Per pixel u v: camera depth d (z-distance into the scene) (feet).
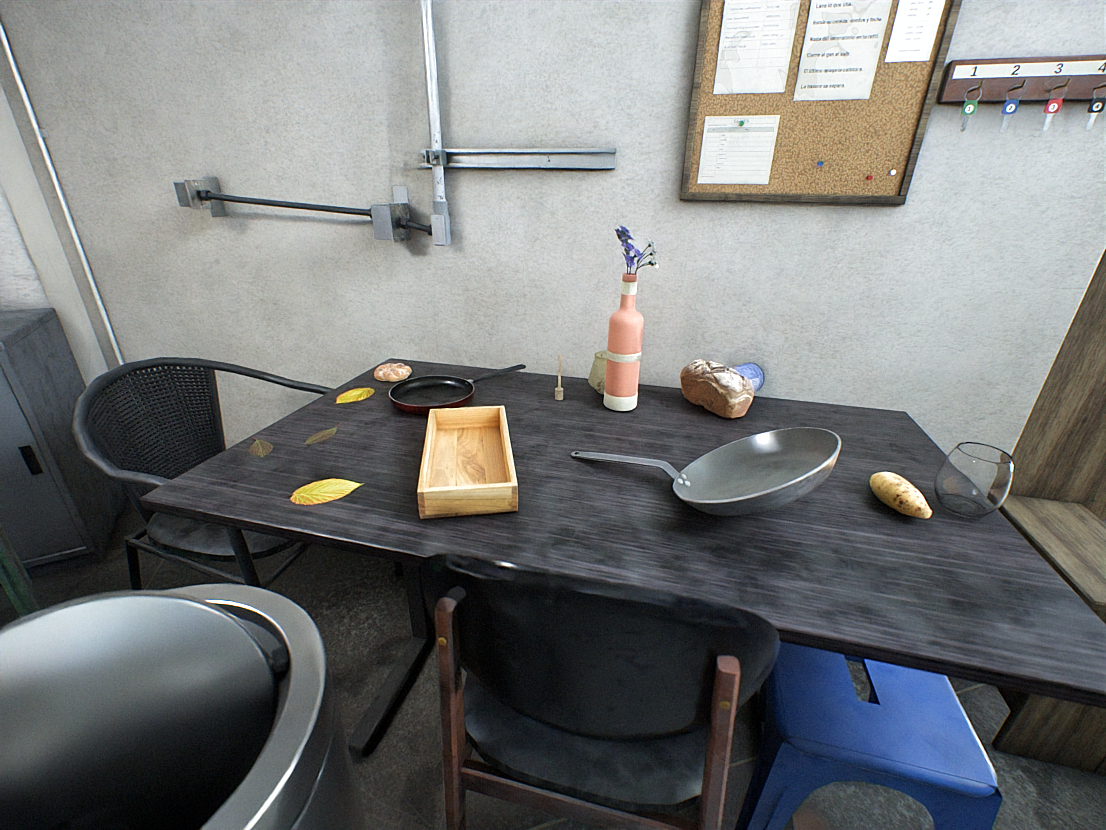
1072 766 3.730
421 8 3.615
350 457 3.082
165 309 5.572
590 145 3.824
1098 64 2.926
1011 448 3.914
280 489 2.752
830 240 3.667
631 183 3.856
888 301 3.728
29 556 5.228
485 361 4.800
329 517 2.528
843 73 3.241
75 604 1.328
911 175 3.352
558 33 3.589
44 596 5.151
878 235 3.579
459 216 4.303
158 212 5.081
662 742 2.394
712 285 4.000
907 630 1.926
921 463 3.107
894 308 3.736
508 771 2.327
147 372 4.240
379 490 2.756
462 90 3.901
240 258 5.049
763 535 2.442
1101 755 3.631
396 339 4.957
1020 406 3.781
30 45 4.703
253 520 2.500
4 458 4.834
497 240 4.302
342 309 4.979
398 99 4.049
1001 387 3.763
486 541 2.374
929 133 3.282
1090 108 2.944
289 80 4.213
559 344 4.536
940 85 3.175
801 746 2.419
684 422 3.604
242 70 4.282
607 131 3.757
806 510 2.636
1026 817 3.445
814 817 3.427
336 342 5.157
